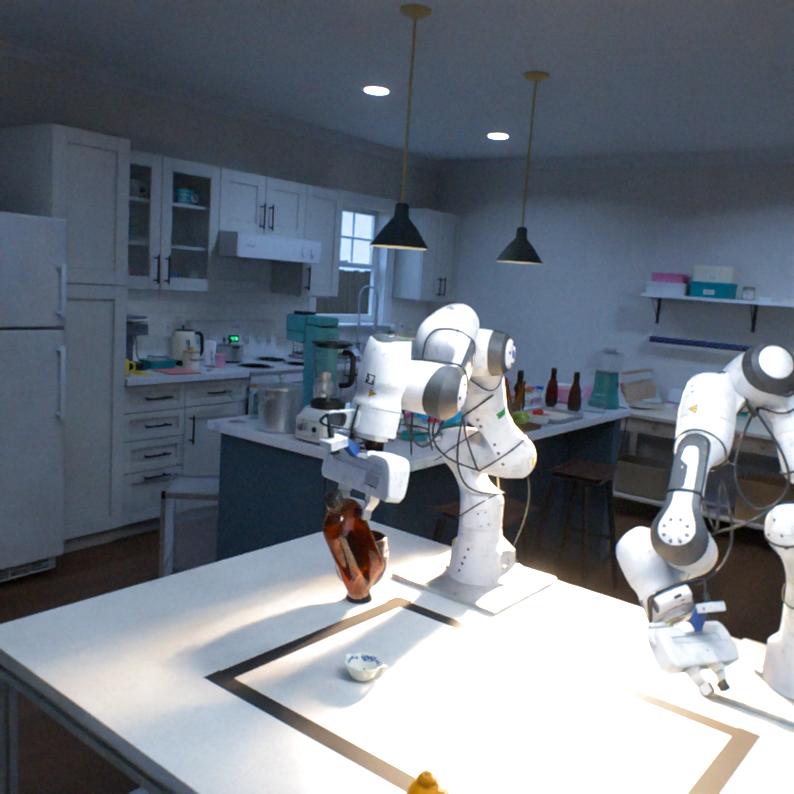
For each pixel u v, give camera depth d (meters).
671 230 5.980
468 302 7.100
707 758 1.350
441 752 1.312
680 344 5.916
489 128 5.447
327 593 1.930
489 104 4.724
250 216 5.126
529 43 3.491
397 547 2.297
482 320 7.027
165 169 4.559
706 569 1.499
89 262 3.928
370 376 1.360
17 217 3.416
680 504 1.454
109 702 1.388
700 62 3.588
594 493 4.461
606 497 4.423
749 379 1.571
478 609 1.898
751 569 4.660
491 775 1.260
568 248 6.488
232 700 1.423
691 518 1.429
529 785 1.242
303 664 1.572
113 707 1.374
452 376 1.413
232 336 5.447
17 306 3.473
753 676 1.634
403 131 5.787
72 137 3.757
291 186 5.365
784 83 3.827
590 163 6.298
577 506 4.529
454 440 2.028
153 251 4.575
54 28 3.792
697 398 1.588
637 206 6.121
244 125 5.357
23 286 3.481
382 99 4.797
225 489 3.236
